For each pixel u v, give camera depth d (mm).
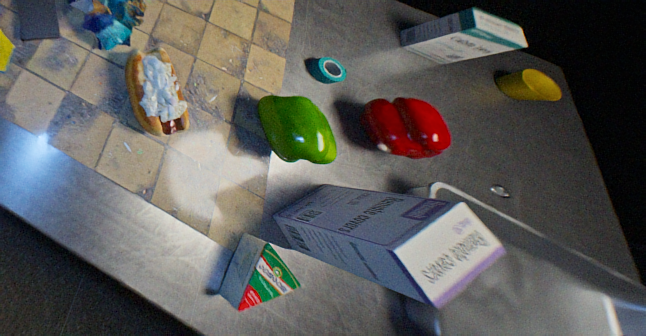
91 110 393
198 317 302
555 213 377
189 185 359
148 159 369
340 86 441
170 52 445
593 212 381
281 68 446
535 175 399
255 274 291
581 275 337
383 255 239
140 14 450
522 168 402
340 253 277
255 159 379
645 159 1361
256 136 394
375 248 244
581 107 1468
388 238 245
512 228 338
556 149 419
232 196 357
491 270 339
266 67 445
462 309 319
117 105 399
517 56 493
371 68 460
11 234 1042
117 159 367
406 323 312
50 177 353
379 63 465
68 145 370
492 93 455
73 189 349
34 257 1016
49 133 375
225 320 302
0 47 420
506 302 325
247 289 287
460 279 225
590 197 390
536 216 374
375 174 383
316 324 306
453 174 391
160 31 461
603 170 1320
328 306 314
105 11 429
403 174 386
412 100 359
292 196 363
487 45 412
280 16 493
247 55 452
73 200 343
